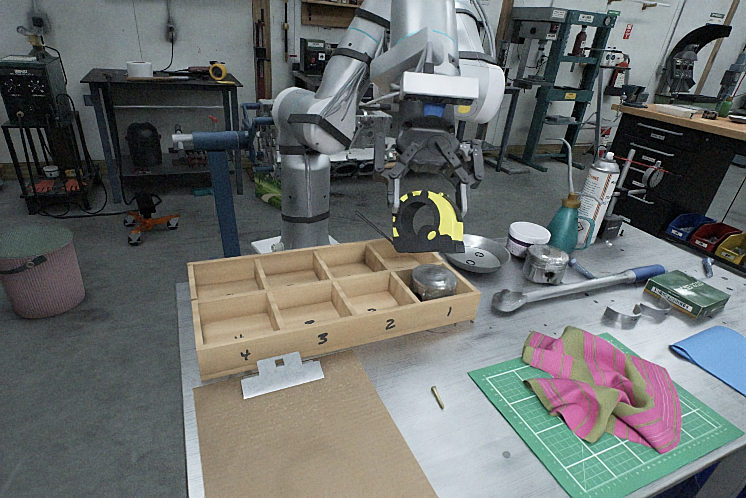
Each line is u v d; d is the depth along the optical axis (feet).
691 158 9.071
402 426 1.756
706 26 16.917
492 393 1.946
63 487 4.216
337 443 1.648
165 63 11.082
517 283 2.853
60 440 4.657
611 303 2.728
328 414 1.766
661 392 2.031
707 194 9.988
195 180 11.989
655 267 3.024
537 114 15.578
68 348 5.881
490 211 11.756
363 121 5.480
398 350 2.165
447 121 1.748
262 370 1.889
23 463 4.397
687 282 2.861
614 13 16.117
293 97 3.155
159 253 8.320
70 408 5.029
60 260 6.253
